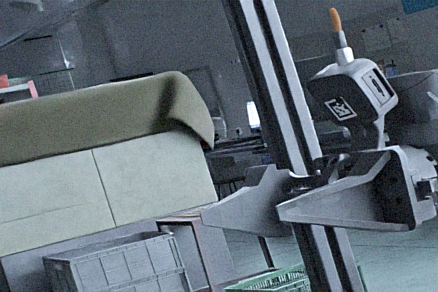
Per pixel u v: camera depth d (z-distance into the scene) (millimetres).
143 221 5130
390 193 635
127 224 5074
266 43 1109
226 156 8727
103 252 4475
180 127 5248
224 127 9975
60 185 4939
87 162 5011
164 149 5197
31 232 4852
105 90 5054
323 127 7576
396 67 7513
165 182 5181
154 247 4582
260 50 1095
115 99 5069
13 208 4826
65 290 4579
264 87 1099
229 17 1120
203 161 5286
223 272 5293
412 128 726
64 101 4949
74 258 4407
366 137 710
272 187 717
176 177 5210
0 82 7536
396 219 635
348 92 694
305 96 8060
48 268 4687
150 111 5172
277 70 1112
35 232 4860
